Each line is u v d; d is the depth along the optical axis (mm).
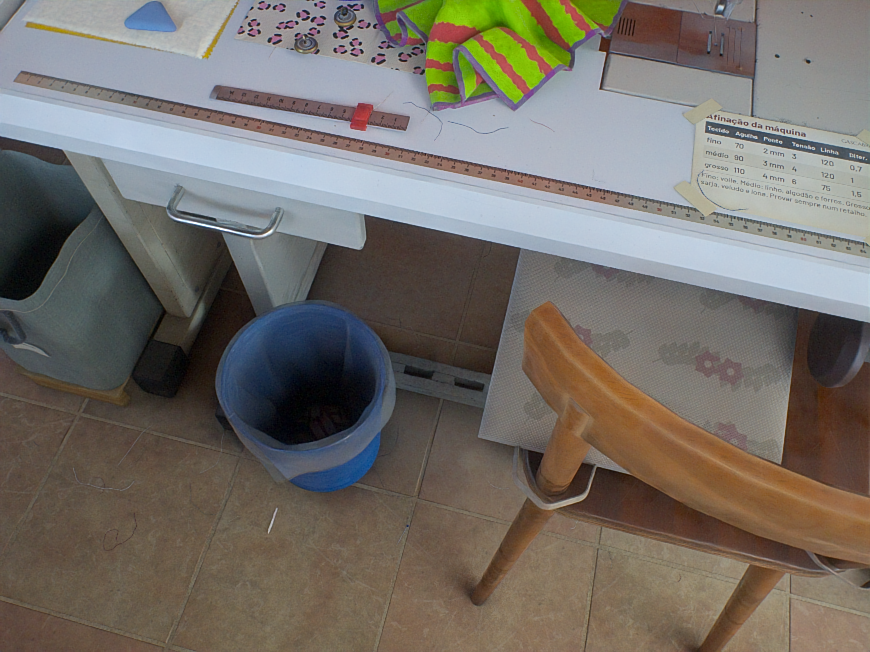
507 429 703
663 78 556
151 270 1109
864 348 641
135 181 609
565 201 495
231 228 577
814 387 780
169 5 584
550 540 1133
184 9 582
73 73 546
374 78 550
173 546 1117
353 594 1088
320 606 1078
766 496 374
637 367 710
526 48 526
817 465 737
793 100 548
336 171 511
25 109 536
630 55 570
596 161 513
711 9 598
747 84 555
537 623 1073
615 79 555
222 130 520
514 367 716
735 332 716
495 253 1402
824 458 741
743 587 861
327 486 1121
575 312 728
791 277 481
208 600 1079
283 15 581
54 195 1114
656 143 523
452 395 1203
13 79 541
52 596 1077
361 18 582
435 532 1136
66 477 1167
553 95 545
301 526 1136
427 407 1240
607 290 733
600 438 447
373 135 521
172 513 1142
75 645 1045
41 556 1105
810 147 524
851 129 534
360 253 1396
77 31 567
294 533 1130
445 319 1327
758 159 517
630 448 424
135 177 603
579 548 1128
